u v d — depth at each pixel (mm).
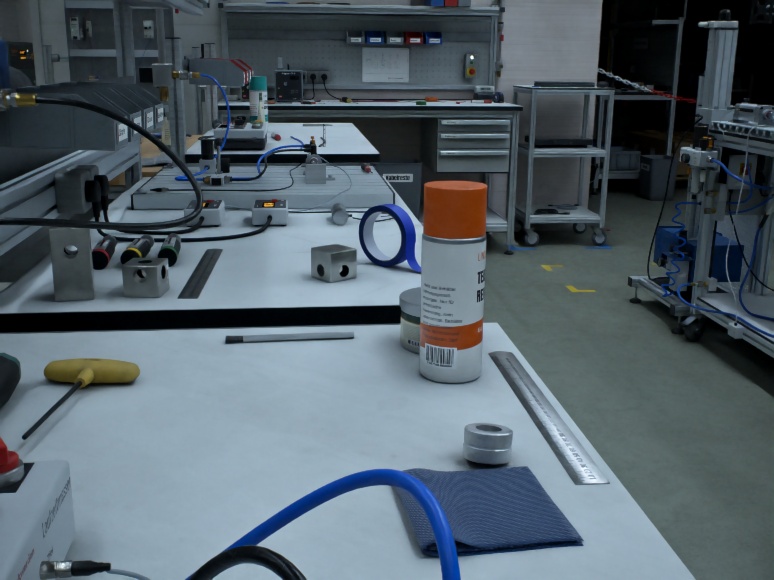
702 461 2615
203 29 5498
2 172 1396
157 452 726
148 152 2957
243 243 1538
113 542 592
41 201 1397
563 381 3253
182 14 5461
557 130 5910
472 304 867
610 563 572
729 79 3575
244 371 914
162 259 1215
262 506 641
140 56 5104
